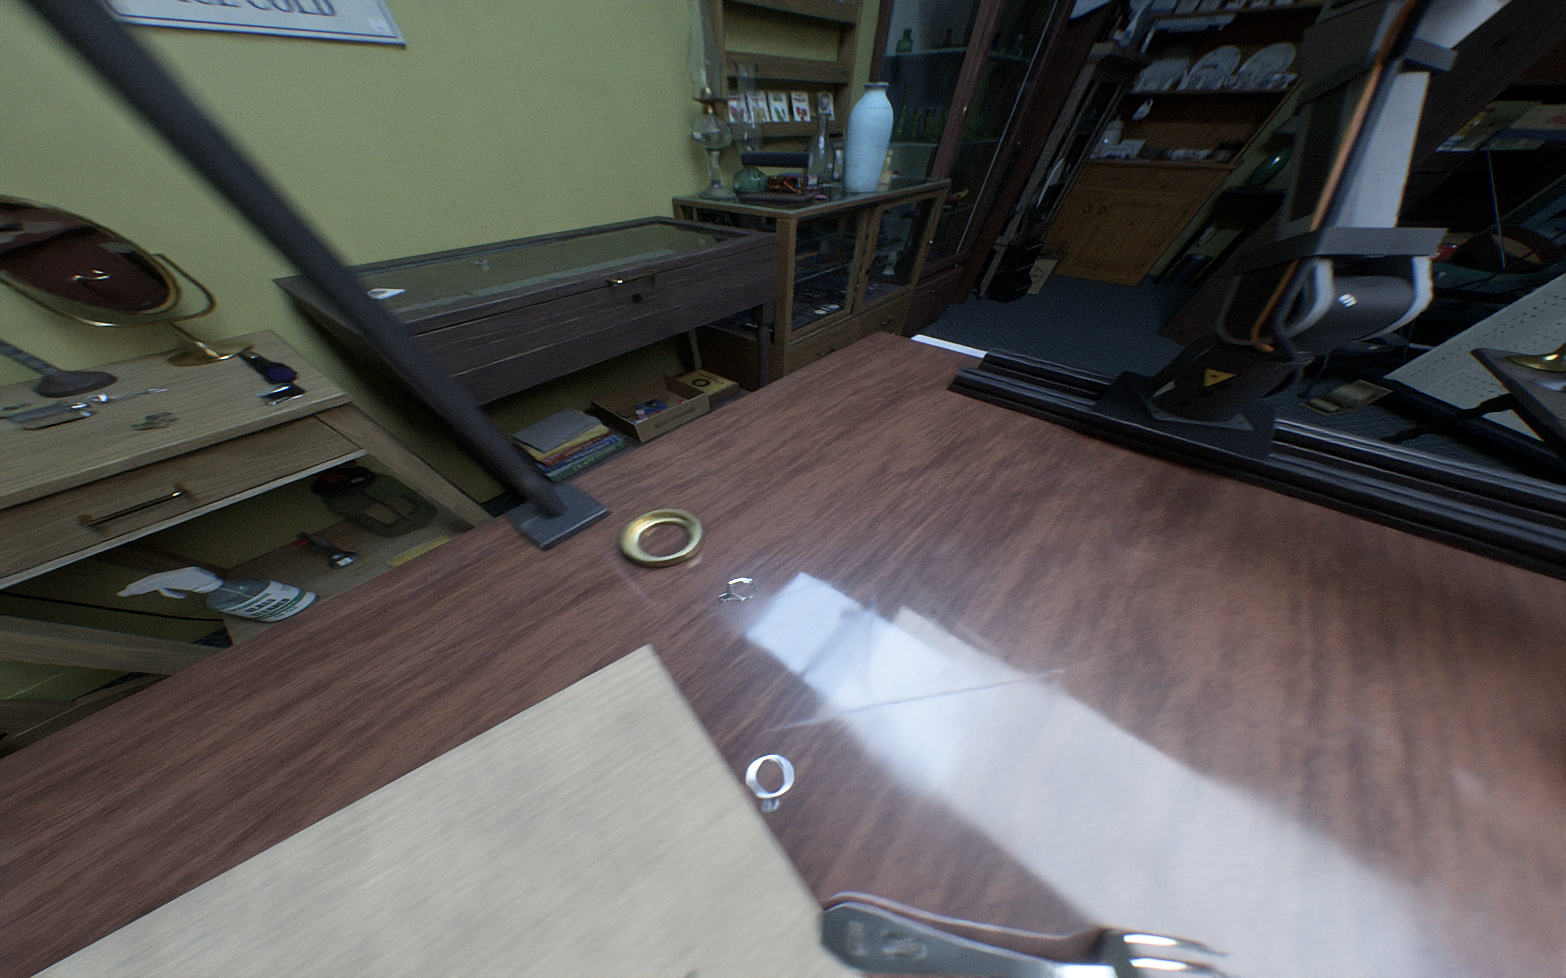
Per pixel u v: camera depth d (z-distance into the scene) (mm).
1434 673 244
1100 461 393
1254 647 256
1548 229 2264
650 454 403
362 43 690
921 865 183
